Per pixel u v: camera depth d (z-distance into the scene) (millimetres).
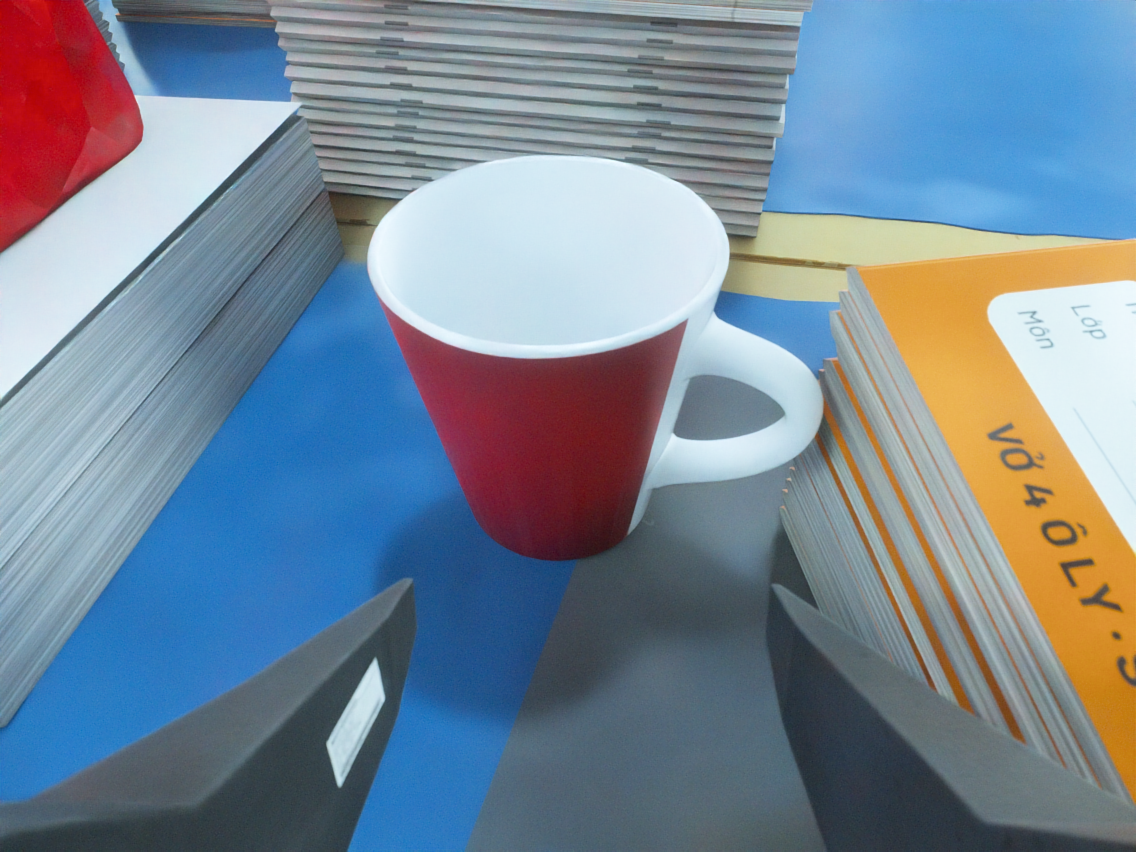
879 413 167
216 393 276
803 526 226
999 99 486
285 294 314
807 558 227
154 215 248
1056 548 132
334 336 319
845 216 387
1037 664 126
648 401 178
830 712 96
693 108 328
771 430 199
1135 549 132
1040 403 150
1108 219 381
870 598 186
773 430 198
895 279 170
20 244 238
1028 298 167
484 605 227
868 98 489
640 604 224
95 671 213
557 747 194
